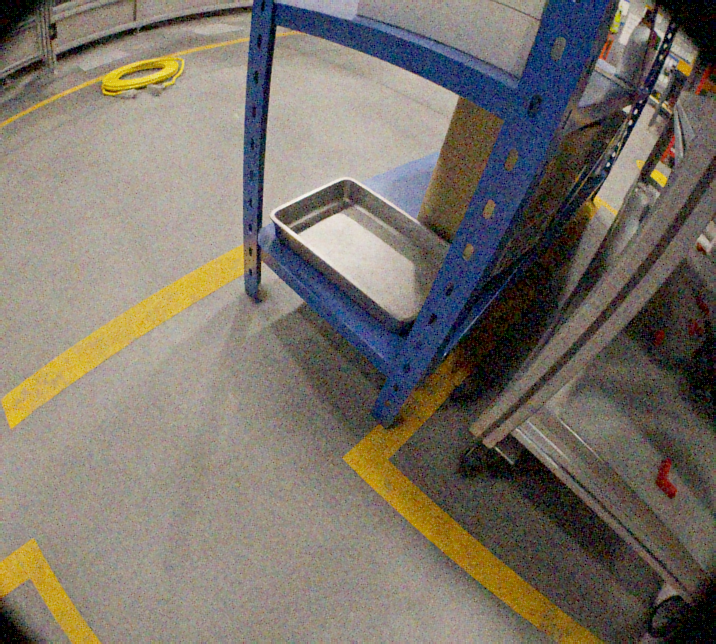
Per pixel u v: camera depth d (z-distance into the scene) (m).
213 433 0.581
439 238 0.641
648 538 0.338
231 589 0.448
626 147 1.961
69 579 0.387
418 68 0.280
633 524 0.350
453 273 0.373
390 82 1.569
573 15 0.165
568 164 0.536
